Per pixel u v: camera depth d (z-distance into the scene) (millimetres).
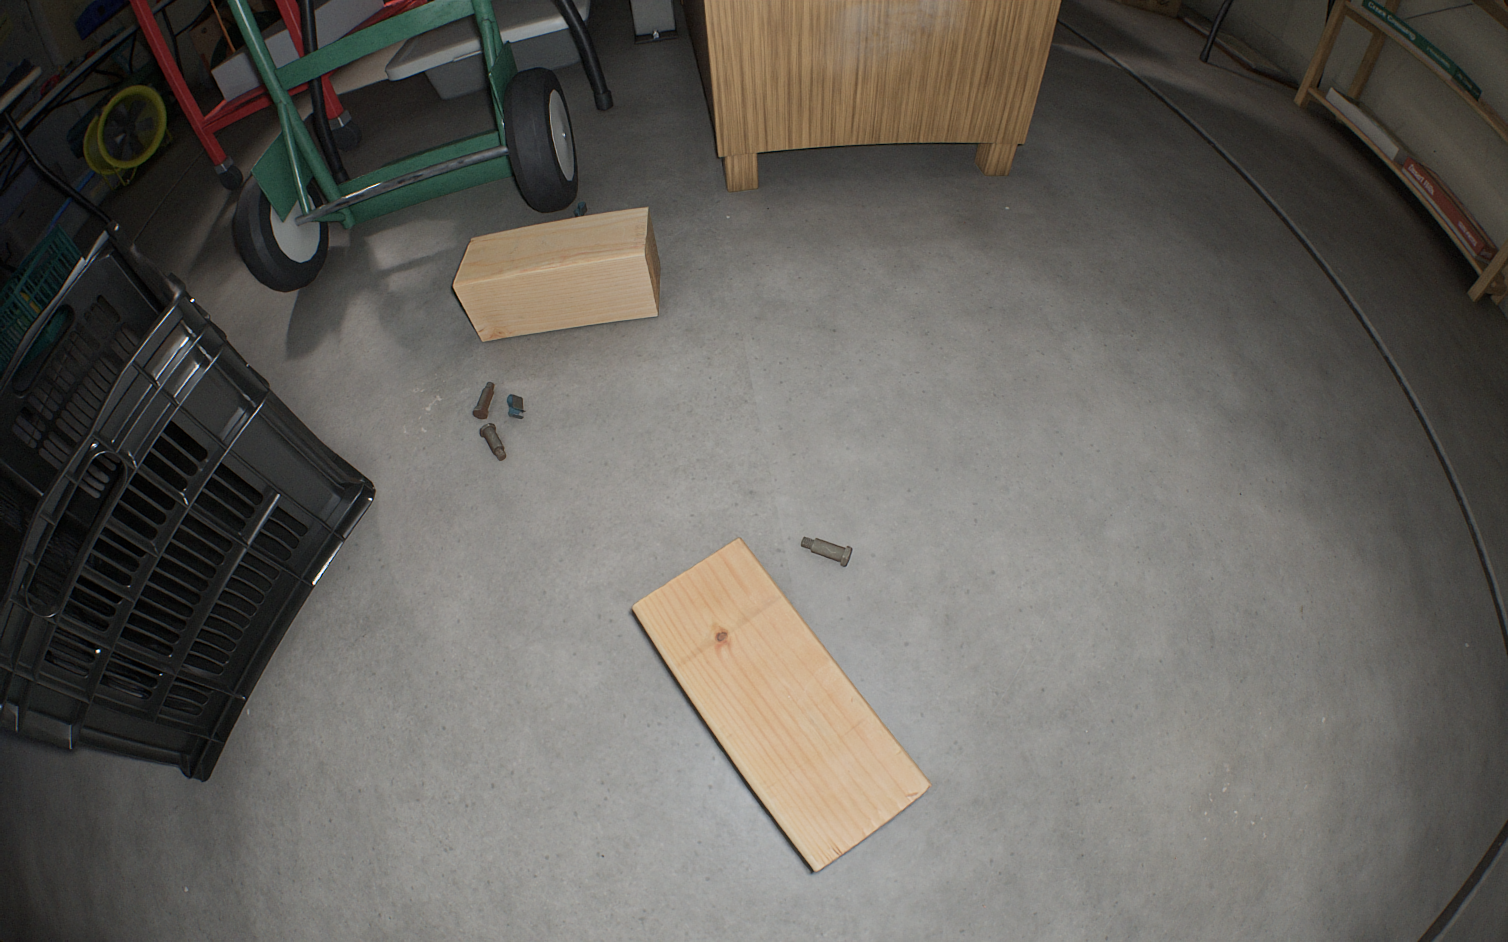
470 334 622
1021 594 460
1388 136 881
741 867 368
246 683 422
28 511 346
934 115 648
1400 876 261
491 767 403
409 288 674
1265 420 537
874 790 317
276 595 448
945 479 514
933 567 475
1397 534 454
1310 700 383
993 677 429
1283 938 275
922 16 523
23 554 171
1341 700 377
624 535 497
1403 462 502
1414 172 806
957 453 526
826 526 496
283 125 543
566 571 483
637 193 737
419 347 618
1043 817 372
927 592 465
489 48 564
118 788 341
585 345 603
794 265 651
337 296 683
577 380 580
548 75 590
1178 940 302
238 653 413
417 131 924
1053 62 1008
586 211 721
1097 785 379
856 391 562
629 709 427
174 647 336
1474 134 604
